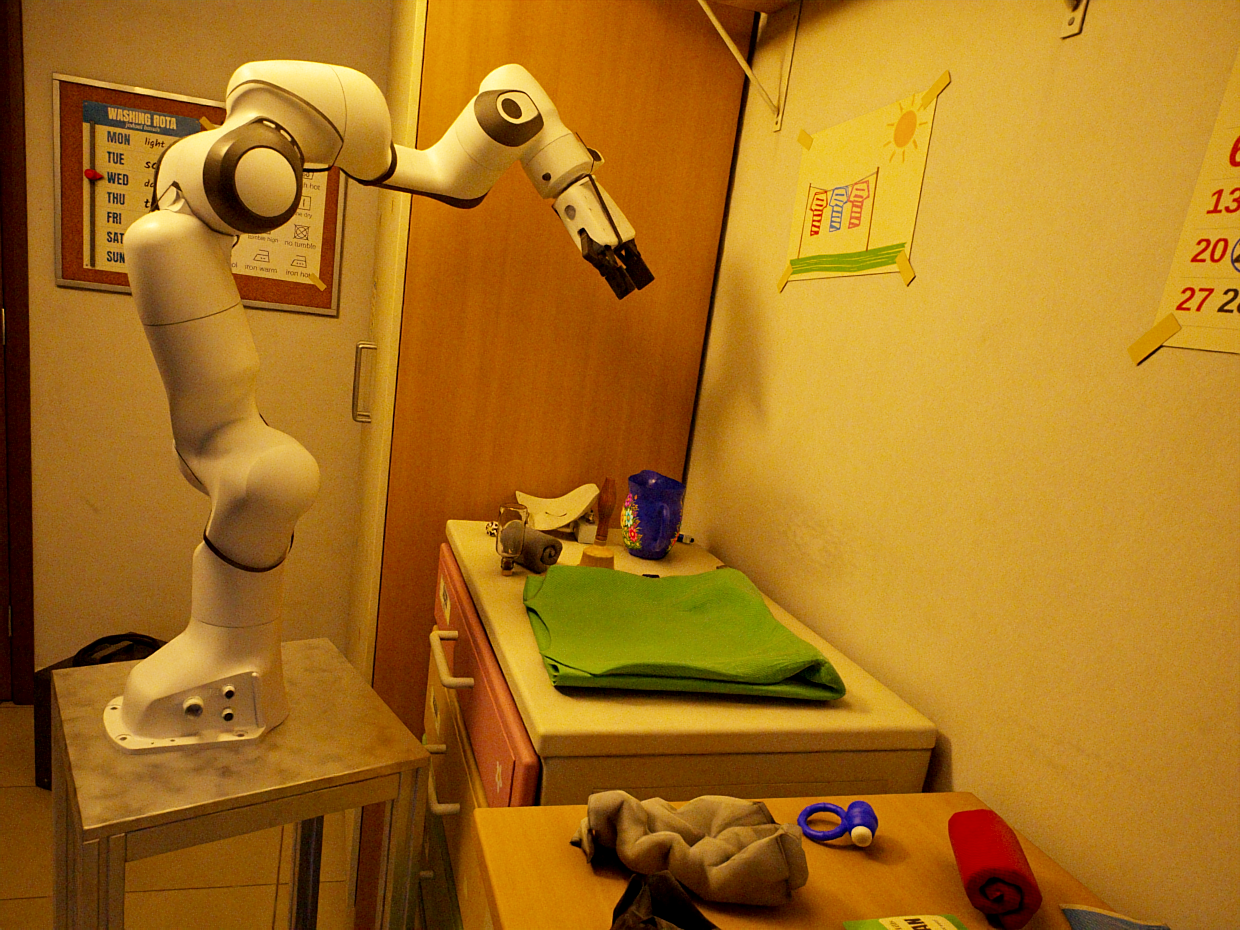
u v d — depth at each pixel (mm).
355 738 1104
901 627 1004
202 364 947
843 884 692
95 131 2126
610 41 1398
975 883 659
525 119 1159
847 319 1149
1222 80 678
